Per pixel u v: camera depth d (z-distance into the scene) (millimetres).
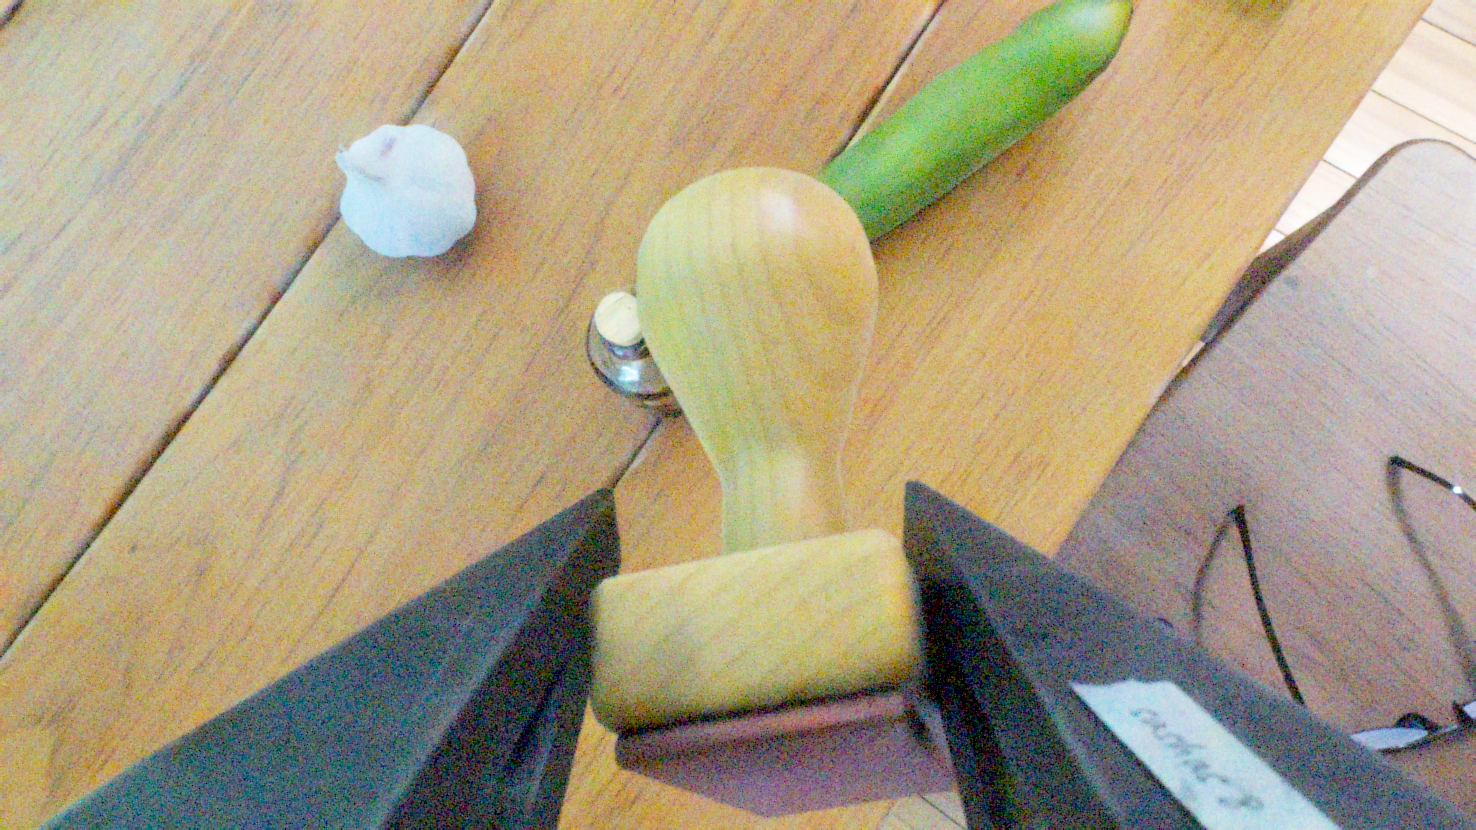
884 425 439
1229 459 706
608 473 444
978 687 97
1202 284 436
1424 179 719
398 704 81
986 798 99
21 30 486
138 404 462
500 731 89
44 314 470
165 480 457
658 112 462
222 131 475
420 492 449
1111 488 708
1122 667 83
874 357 442
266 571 450
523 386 452
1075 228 443
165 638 449
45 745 447
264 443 456
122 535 456
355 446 454
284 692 83
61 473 461
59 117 480
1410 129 1180
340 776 73
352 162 416
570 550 107
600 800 428
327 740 77
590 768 430
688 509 440
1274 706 78
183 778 73
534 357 453
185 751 76
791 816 422
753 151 457
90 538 459
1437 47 1189
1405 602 688
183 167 474
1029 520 430
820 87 458
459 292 459
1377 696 682
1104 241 441
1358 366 707
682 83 463
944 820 1126
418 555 446
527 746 103
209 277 467
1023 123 417
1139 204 442
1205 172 442
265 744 76
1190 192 441
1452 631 684
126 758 444
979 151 420
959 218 447
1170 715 76
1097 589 95
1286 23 447
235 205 470
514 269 458
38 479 461
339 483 452
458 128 468
